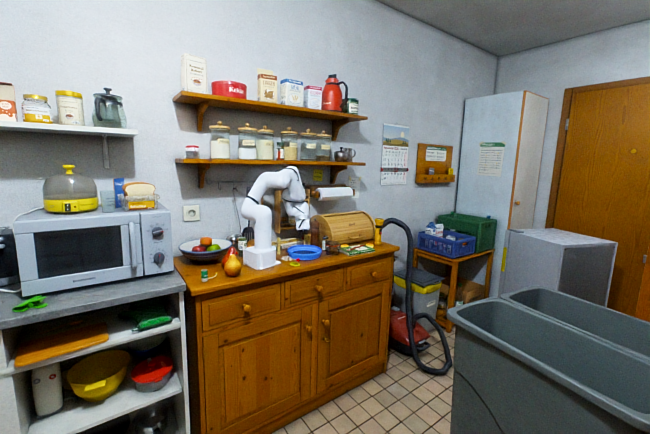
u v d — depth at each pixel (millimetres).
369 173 2264
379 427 1558
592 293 2098
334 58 1945
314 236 1774
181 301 1141
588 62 2538
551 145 2782
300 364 1544
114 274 1080
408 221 2609
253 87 1665
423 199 2689
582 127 2576
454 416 1022
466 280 2884
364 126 2172
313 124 1923
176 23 1410
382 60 2185
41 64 1169
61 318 1157
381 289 1826
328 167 2037
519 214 2682
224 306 1255
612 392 821
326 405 1692
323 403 1693
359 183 2217
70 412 1100
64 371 1308
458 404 1003
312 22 1818
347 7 1948
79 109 1136
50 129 1057
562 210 2727
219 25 1519
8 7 1098
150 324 1094
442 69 2597
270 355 1430
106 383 1127
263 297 1357
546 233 2302
